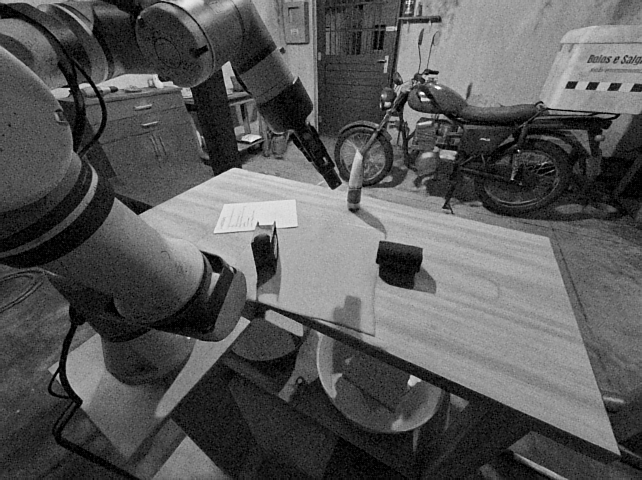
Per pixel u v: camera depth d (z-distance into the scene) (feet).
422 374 1.218
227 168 3.496
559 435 1.016
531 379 1.157
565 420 1.030
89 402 1.167
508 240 1.980
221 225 2.165
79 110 0.680
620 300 4.797
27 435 3.189
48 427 3.256
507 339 1.315
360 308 1.473
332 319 1.415
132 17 0.757
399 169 9.948
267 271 1.724
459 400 3.470
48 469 2.929
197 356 1.338
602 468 2.899
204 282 0.867
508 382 1.148
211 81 2.935
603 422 1.023
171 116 7.166
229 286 0.969
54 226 0.460
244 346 3.423
